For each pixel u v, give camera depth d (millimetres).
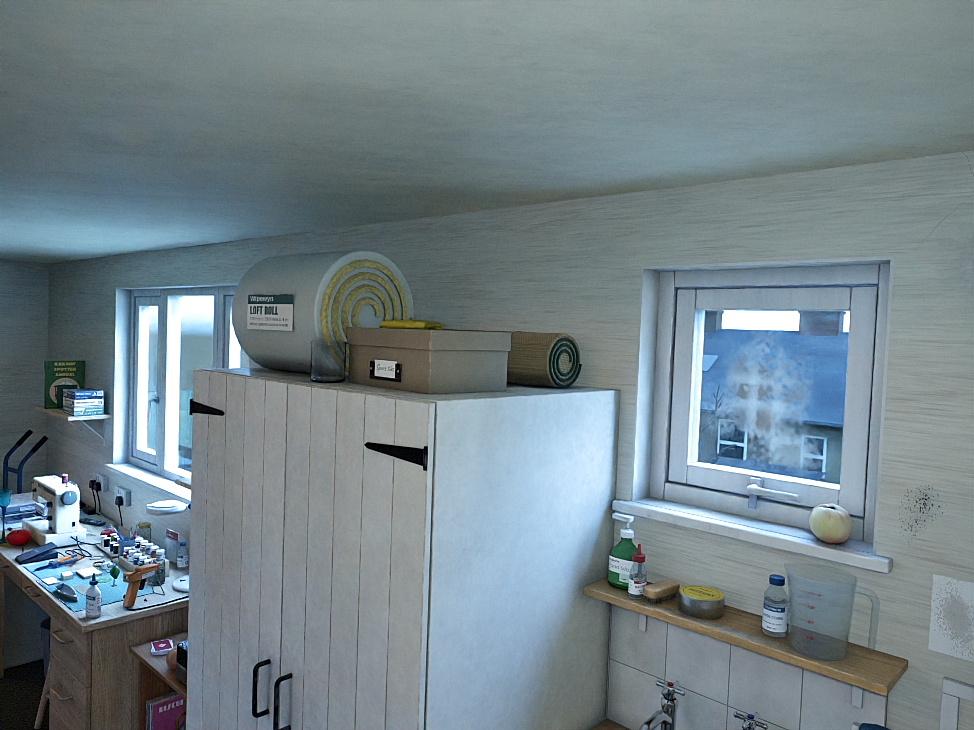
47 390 4192
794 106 1058
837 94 1000
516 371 1755
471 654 1408
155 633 2791
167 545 3300
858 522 1461
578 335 1839
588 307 1817
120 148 1476
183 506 2940
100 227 2785
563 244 1870
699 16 775
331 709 1504
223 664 1828
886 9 743
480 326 2076
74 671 2700
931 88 964
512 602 1492
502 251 2016
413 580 1323
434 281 2209
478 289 2081
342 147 1400
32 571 3089
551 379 1696
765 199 1507
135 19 837
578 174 1558
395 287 1871
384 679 1382
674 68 926
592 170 1516
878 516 1363
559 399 1571
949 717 1271
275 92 1082
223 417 1821
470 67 950
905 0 722
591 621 1713
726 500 1653
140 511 3776
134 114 1226
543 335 1734
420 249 2253
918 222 1315
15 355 4700
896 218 1340
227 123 1261
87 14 828
